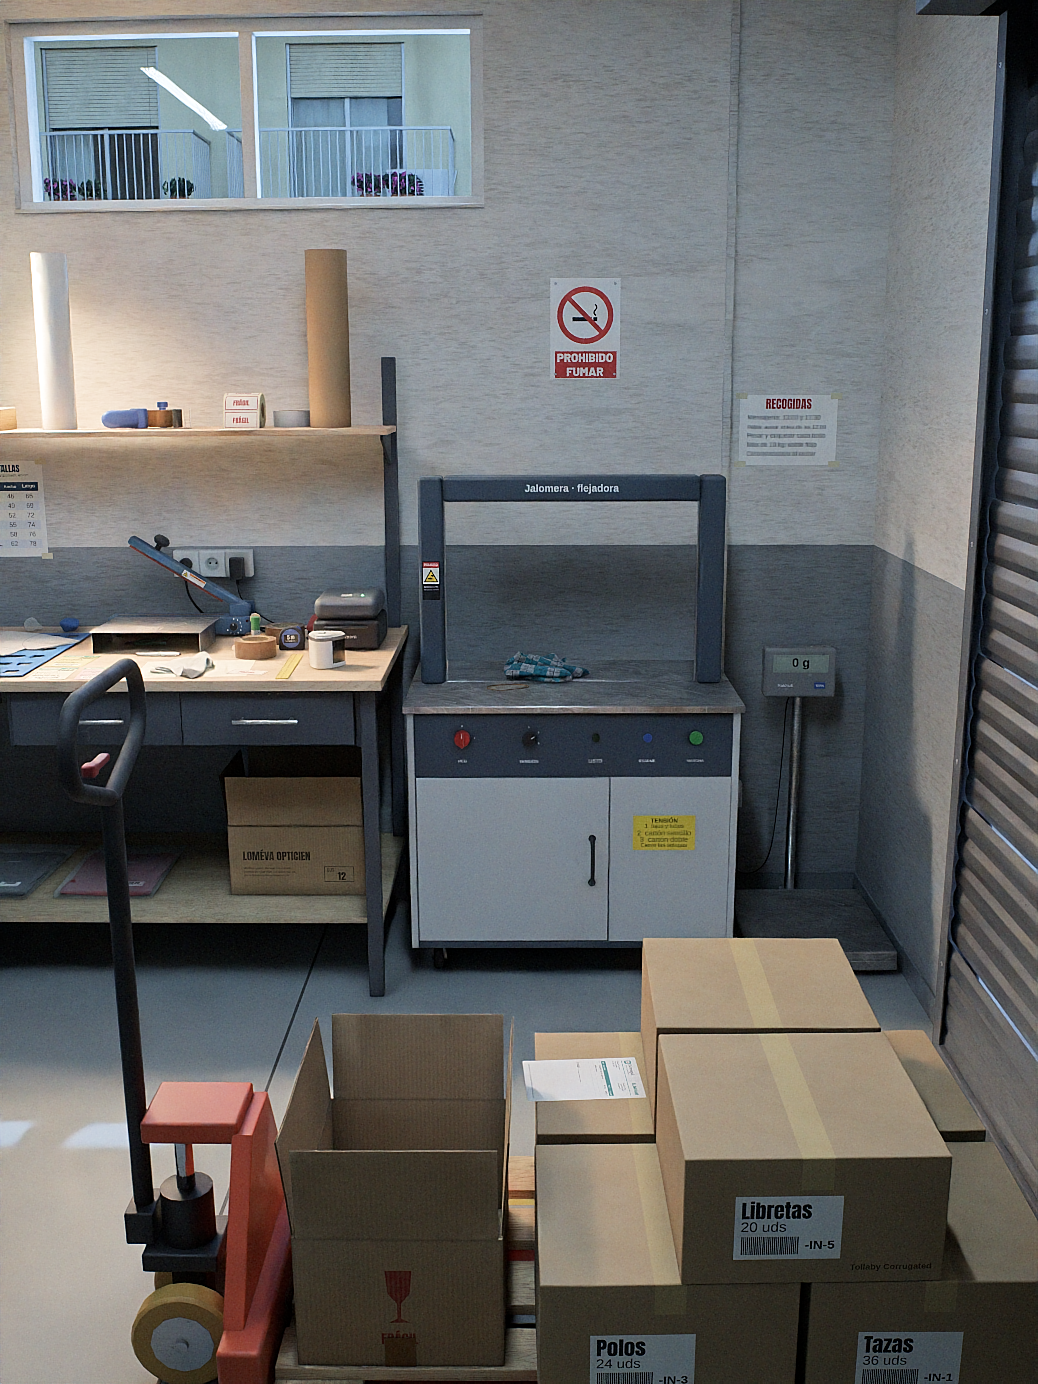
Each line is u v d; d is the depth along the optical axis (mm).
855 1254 1904
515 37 3931
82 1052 3463
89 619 4330
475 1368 2145
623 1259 1971
